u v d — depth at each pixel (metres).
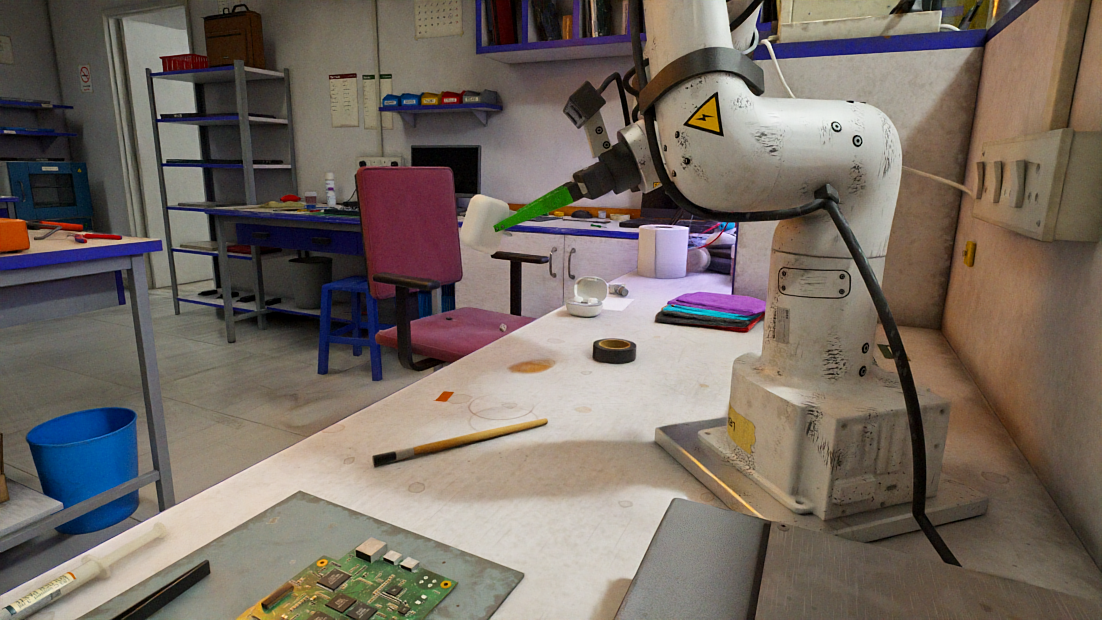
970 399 0.660
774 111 0.388
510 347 0.827
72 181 4.379
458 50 3.063
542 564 0.379
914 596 0.262
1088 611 0.254
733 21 0.550
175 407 2.467
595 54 2.668
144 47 4.451
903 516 0.410
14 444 2.132
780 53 0.967
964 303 0.810
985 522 0.430
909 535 0.414
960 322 0.821
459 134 3.151
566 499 0.453
